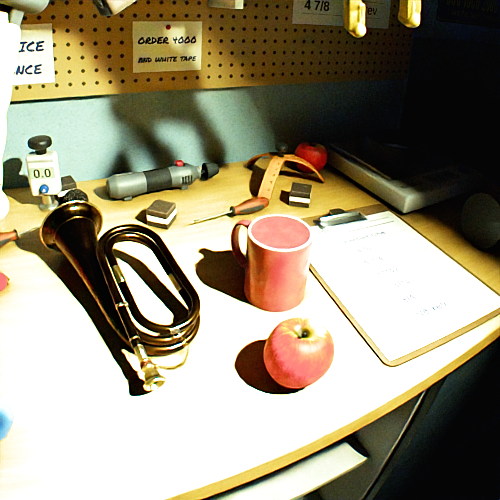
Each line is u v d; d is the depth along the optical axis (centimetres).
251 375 35.5
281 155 77.2
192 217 65.2
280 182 80.1
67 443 25.7
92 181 74.9
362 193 76.6
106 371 34.2
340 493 65.7
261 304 44.9
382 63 99.9
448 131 122.6
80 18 65.9
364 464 58.4
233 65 81.8
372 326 42.0
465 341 39.0
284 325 35.6
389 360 36.9
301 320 36.2
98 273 43.1
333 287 49.0
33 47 63.5
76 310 41.9
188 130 83.6
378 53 98.4
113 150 77.5
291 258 42.4
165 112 80.1
